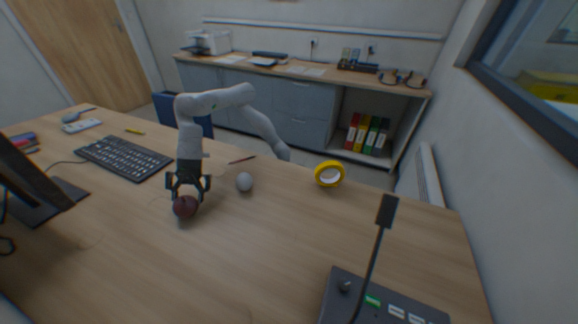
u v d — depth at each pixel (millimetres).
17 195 591
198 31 2171
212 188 744
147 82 2970
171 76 3052
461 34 1317
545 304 405
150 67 2949
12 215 626
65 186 712
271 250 566
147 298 465
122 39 2541
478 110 856
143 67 2850
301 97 1814
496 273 537
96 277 496
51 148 903
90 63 2322
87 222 616
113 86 2592
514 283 481
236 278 506
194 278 502
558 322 376
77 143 940
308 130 1994
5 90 1828
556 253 413
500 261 536
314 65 1948
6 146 403
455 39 1403
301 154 2174
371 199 727
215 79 2076
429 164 1065
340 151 2072
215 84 2115
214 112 2368
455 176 881
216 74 2034
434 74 1656
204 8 2234
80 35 2181
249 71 1866
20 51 1844
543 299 411
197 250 559
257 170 831
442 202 858
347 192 750
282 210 676
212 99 645
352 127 1915
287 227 625
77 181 749
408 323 404
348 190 759
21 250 542
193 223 625
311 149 2195
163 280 496
